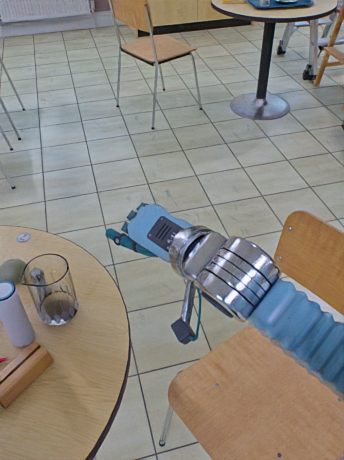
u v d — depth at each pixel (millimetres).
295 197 2418
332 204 2366
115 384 815
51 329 910
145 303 1884
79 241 2185
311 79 3528
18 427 759
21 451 729
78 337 894
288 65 3822
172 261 483
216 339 1741
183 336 478
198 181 2549
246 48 4151
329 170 2608
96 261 1056
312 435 1020
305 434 1023
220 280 414
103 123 3097
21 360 819
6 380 789
